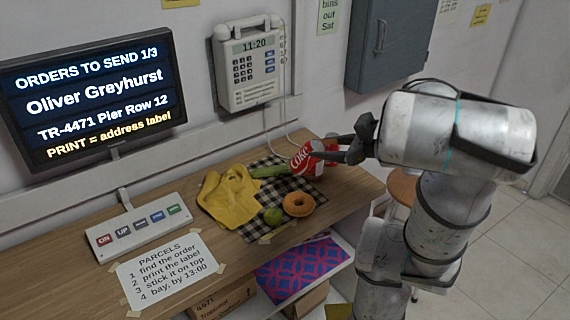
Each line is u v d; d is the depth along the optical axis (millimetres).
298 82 1494
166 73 1061
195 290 1042
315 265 1598
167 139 1284
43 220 1181
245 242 1171
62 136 979
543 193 2673
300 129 1649
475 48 2227
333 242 1693
